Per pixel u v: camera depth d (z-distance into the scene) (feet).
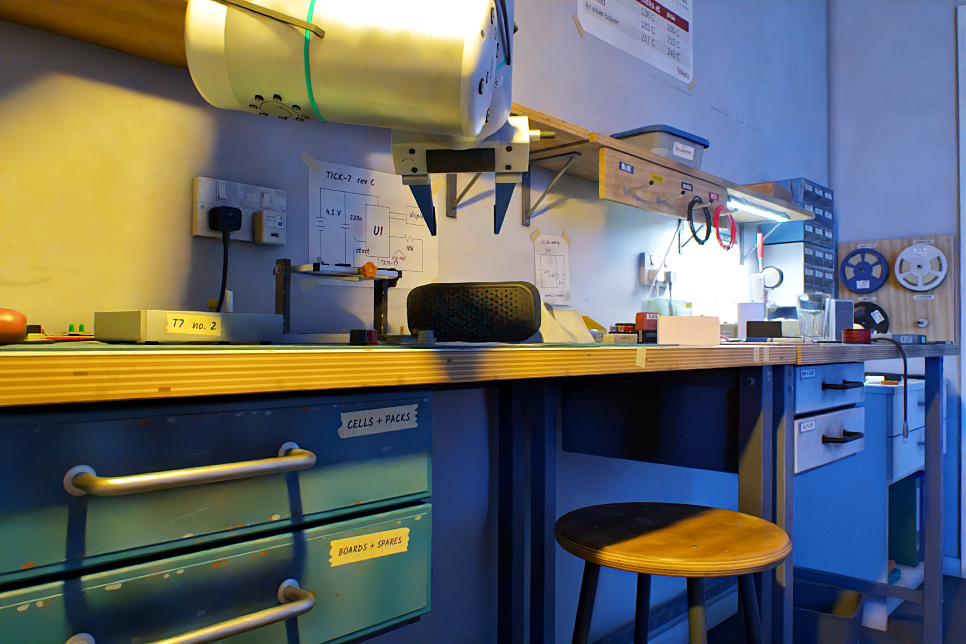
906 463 7.790
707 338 3.711
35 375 1.278
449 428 4.858
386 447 1.966
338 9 1.623
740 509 3.859
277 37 1.635
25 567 1.342
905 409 5.257
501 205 2.615
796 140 9.409
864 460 7.583
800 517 8.008
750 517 3.674
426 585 2.068
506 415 4.962
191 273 3.587
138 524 1.492
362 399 1.913
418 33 1.601
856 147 10.065
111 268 3.314
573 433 5.191
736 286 8.066
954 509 9.206
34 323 3.084
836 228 10.227
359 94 1.673
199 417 1.588
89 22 3.026
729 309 7.934
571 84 5.873
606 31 6.241
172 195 3.520
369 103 1.688
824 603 6.309
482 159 2.345
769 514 3.847
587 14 6.039
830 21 10.318
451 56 1.599
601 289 6.158
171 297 3.514
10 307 3.020
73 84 3.200
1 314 1.412
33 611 1.351
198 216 3.560
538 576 5.191
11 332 1.415
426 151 2.345
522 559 4.983
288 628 1.744
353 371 1.779
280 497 1.732
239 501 1.656
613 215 6.298
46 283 3.119
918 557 8.615
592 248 6.067
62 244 3.165
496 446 5.193
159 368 1.437
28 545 1.346
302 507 1.776
